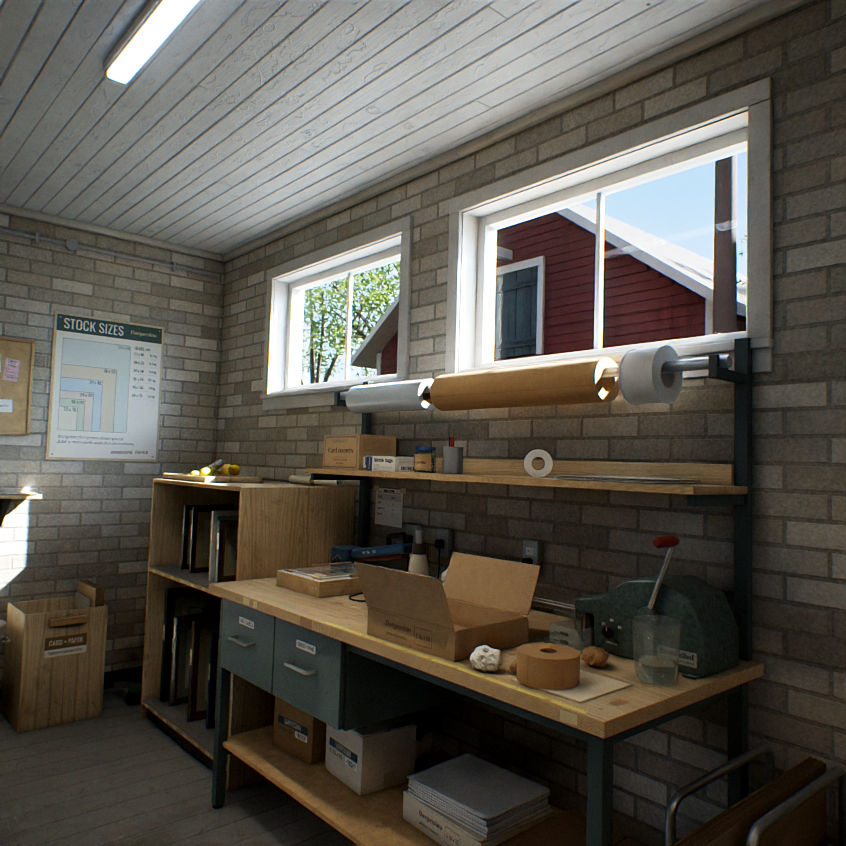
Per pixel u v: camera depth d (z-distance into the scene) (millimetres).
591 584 2377
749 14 2054
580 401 2215
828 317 1870
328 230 3766
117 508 4224
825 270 1883
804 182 1937
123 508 4246
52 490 3994
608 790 1492
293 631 2404
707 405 2107
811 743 1838
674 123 2226
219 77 2500
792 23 1989
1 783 2966
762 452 1977
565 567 2462
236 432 4439
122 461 4250
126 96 2655
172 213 3914
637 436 2279
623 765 2245
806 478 1886
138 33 2167
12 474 3866
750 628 1947
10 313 3880
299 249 3986
